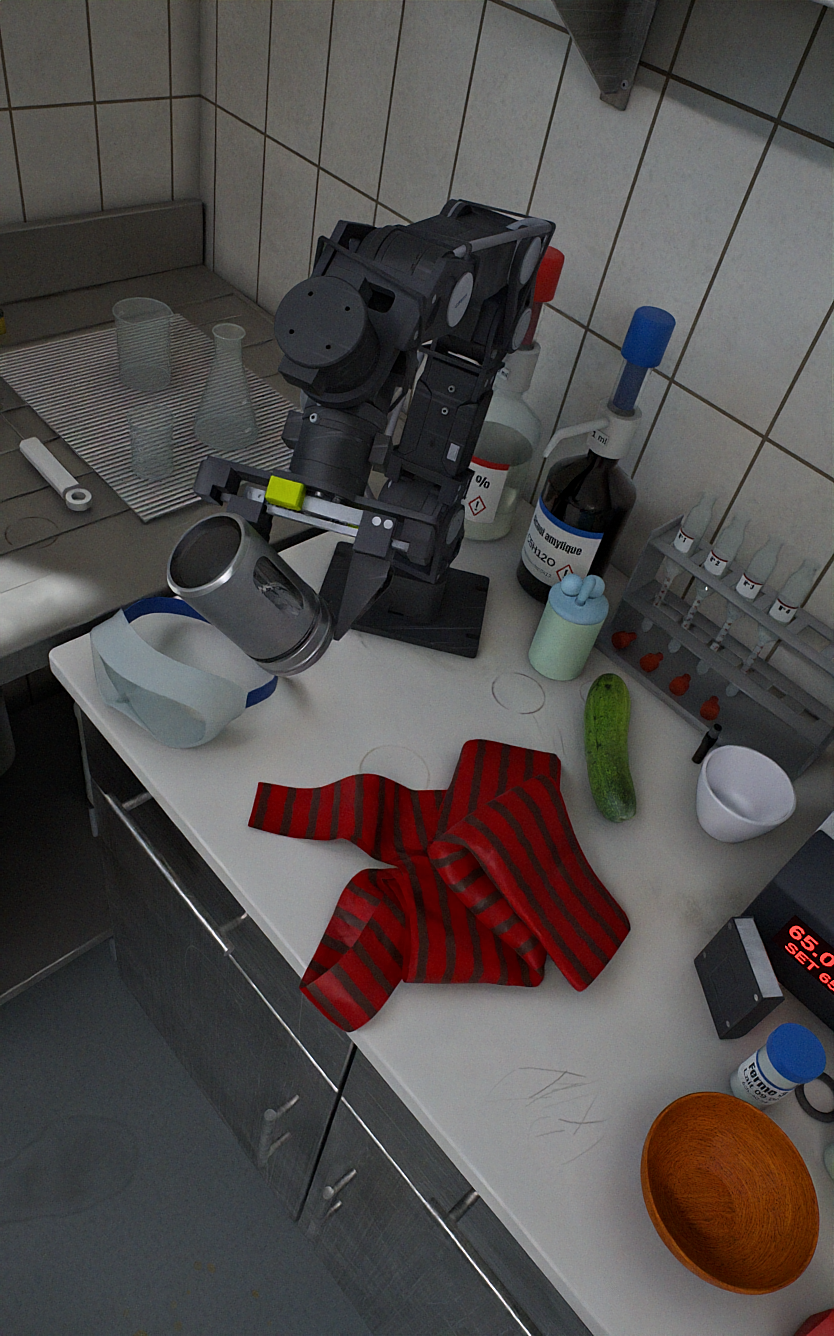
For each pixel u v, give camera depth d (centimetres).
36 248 129.0
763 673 96.5
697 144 84.4
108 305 135.5
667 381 97.1
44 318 130.0
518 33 92.9
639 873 82.5
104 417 115.6
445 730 90.1
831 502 89.3
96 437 112.7
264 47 120.1
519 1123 65.9
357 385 57.8
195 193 143.2
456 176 106.1
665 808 88.1
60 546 99.3
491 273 68.1
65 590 94.4
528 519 116.2
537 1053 69.7
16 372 119.2
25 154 122.6
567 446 110.8
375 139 112.7
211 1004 107.3
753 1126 64.6
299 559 103.7
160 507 105.4
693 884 82.6
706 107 82.4
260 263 139.9
